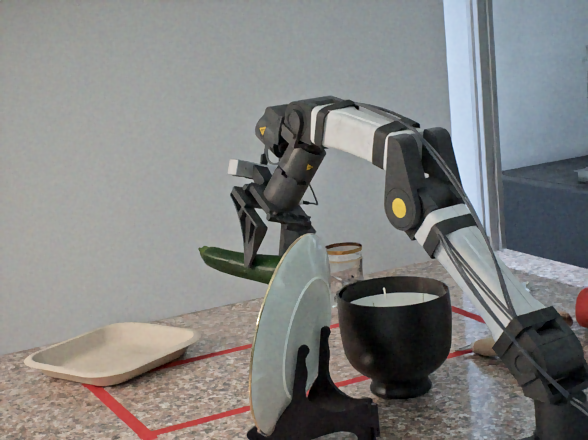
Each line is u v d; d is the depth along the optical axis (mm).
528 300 1376
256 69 2121
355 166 2248
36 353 1858
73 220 2005
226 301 2164
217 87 2091
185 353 1888
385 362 1532
